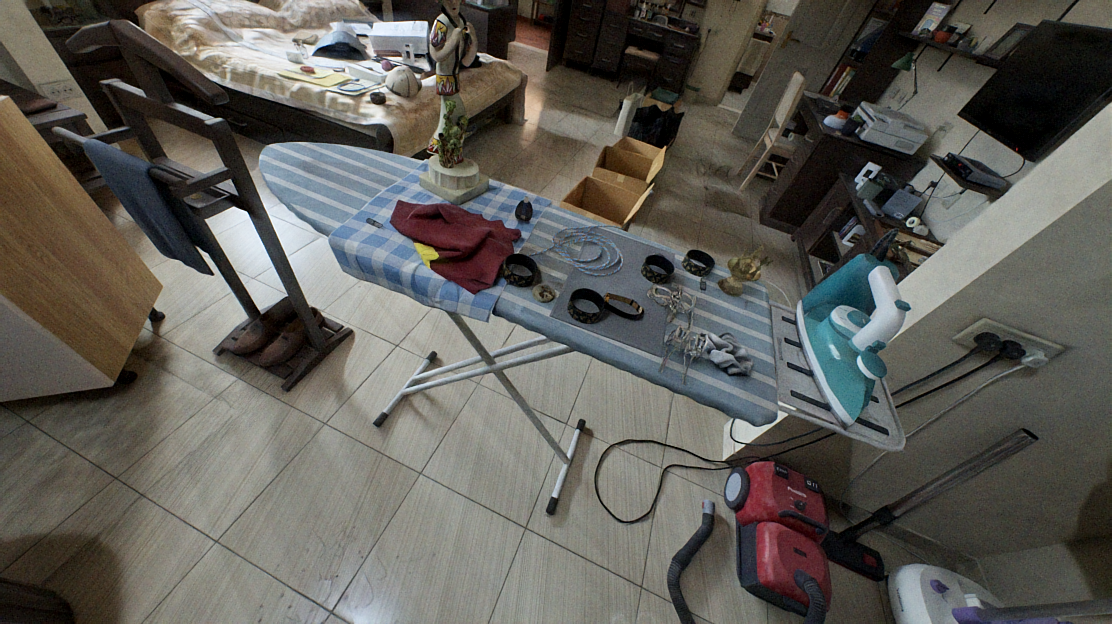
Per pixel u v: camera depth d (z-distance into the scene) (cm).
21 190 95.3
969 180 172.9
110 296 119.9
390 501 116.9
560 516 122.3
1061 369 78.7
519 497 124.2
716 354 58.5
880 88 318.6
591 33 497.2
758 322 70.2
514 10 560.0
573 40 510.0
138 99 85.6
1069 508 100.4
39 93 165.4
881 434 58.1
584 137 358.3
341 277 179.1
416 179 84.6
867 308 66.6
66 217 107.4
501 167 286.3
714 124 464.3
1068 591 103.9
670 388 58.2
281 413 129.8
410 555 108.1
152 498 106.6
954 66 243.7
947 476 102.1
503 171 282.1
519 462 132.3
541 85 453.2
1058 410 84.6
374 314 167.0
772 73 396.9
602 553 116.9
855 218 223.8
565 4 482.0
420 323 167.9
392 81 213.4
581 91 464.4
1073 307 70.8
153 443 116.4
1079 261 66.1
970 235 79.2
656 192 302.1
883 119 235.0
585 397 155.7
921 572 113.3
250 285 166.3
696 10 471.6
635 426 150.2
